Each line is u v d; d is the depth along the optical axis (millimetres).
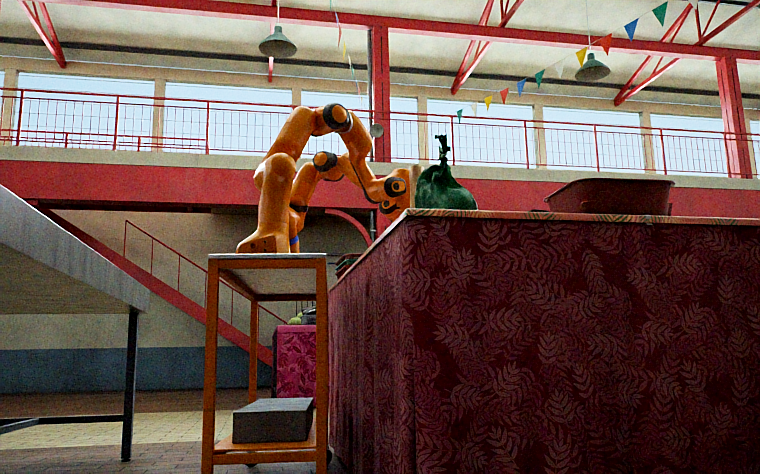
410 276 1730
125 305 2978
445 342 1688
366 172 2642
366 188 2651
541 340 1759
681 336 1849
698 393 1819
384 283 2032
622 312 1829
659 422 1766
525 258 1796
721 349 1863
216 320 1993
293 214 2947
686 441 1787
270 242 2177
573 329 1778
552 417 1717
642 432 1763
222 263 2028
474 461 1650
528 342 1748
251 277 2477
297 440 2087
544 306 1780
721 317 1885
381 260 2080
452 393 1661
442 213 1764
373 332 2245
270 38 8262
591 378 1768
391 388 1935
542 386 1732
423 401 1654
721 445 1799
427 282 1722
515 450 1675
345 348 2919
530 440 1692
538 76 9764
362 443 2266
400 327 1774
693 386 1822
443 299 1715
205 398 1942
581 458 1707
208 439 1919
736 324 1895
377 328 2070
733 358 1868
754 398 1859
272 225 2202
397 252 1847
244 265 2033
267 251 2169
